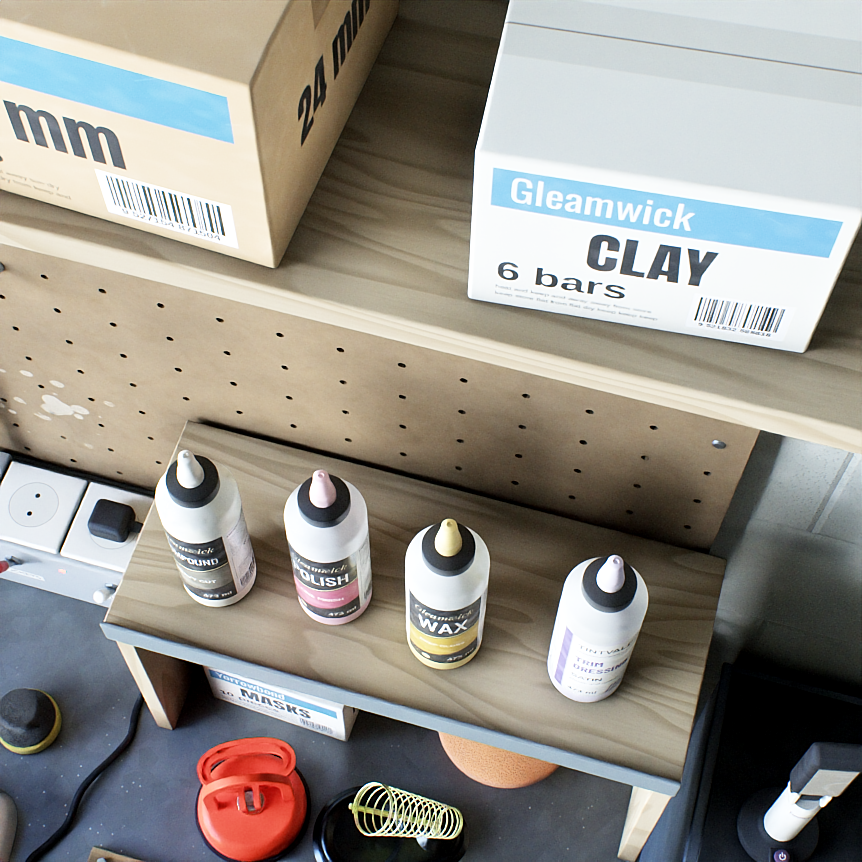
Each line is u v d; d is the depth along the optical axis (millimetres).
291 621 1279
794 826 1366
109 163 693
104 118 663
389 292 721
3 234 749
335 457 1368
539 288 698
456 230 738
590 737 1231
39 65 646
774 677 1520
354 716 1526
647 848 1918
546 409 1186
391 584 1295
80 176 711
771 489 1250
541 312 716
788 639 1497
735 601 1455
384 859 1469
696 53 648
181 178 684
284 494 1336
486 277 699
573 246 663
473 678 1255
